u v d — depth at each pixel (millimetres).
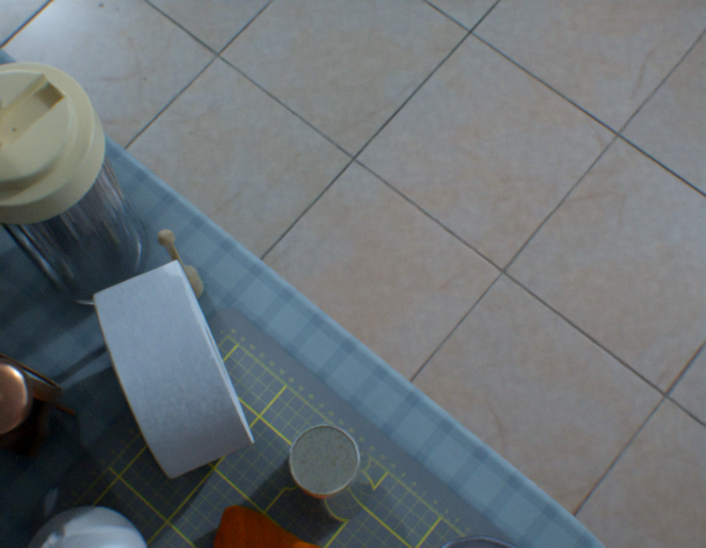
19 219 722
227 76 1958
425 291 1800
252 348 874
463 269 1811
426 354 1763
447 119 1909
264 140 1910
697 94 1905
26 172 700
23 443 780
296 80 1949
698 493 1668
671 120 1890
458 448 842
